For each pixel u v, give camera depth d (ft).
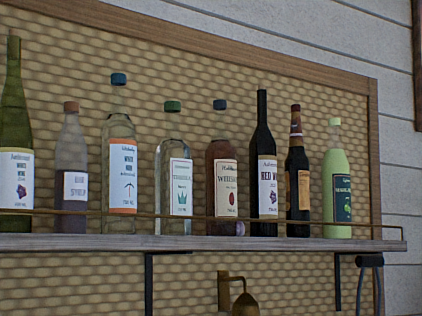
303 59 6.621
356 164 7.125
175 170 4.959
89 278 4.916
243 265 5.942
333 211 6.229
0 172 4.133
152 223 5.321
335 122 6.371
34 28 4.773
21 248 3.898
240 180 5.992
